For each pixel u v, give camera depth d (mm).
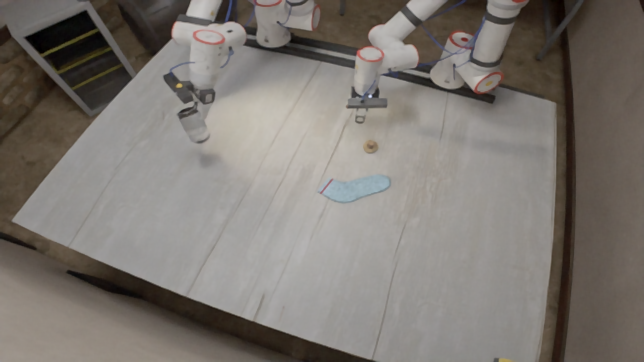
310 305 943
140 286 1795
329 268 998
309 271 992
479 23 3052
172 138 1220
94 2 2569
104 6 2692
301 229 1057
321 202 1104
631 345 1197
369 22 2991
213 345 1143
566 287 1766
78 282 1350
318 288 968
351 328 913
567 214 2032
